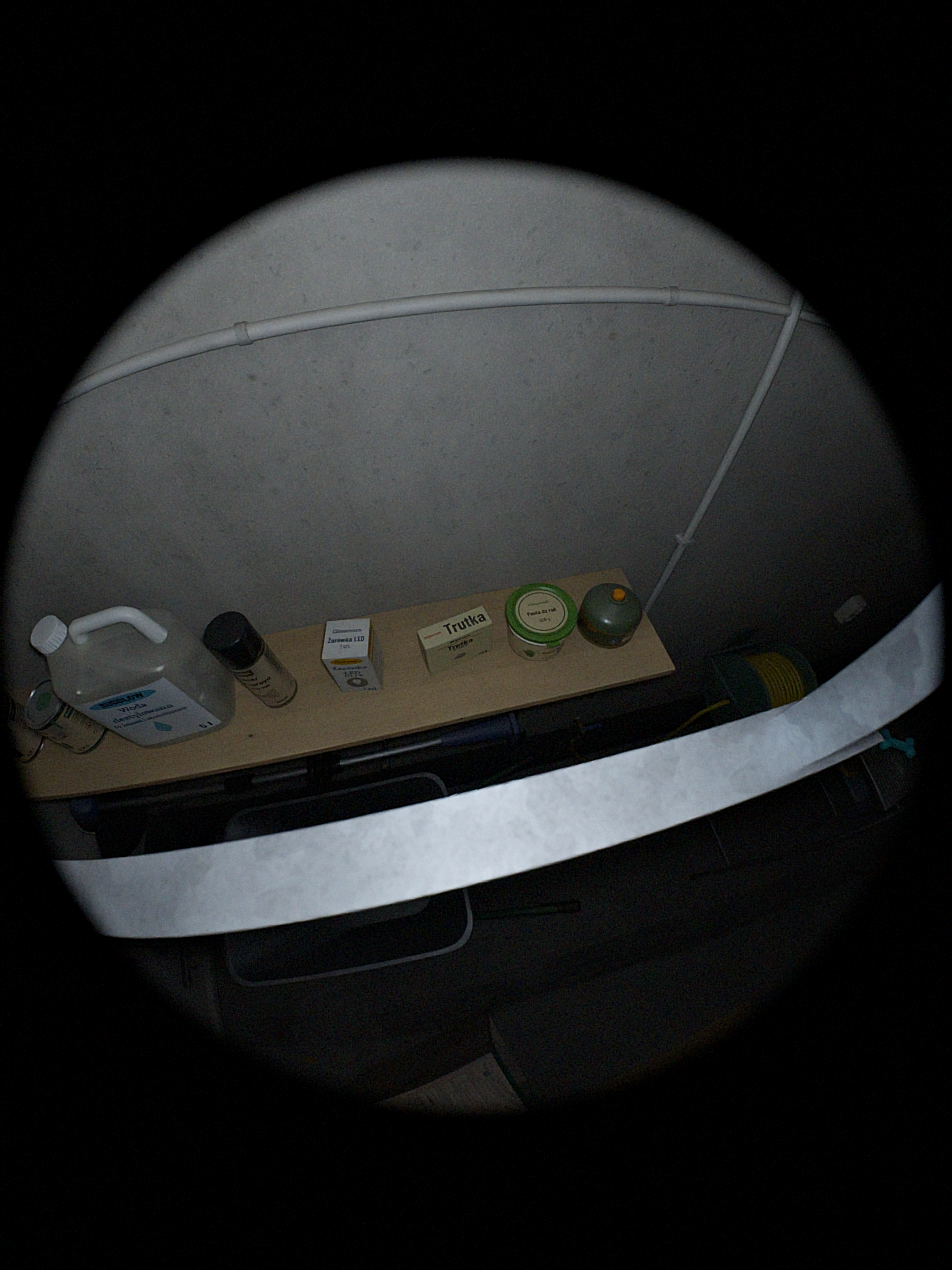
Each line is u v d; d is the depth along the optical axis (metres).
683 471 0.674
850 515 0.894
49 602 0.571
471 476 0.594
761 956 1.650
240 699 0.702
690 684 1.644
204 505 0.525
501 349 0.454
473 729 1.015
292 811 1.521
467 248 0.360
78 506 0.466
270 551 0.619
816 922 1.699
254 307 0.359
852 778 1.438
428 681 0.719
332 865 0.183
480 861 0.184
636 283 0.414
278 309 0.367
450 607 0.804
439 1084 1.018
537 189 0.321
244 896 0.175
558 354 0.472
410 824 0.193
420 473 0.570
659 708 1.818
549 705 1.454
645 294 0.410
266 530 0.586
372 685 0.692
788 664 1.223
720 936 1.719
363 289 0.372
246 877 0.179
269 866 0.182
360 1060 1.480
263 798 1.610
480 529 0.684
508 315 0.423
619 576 0.843
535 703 0.705
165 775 0.628
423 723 0.678
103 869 0.176
